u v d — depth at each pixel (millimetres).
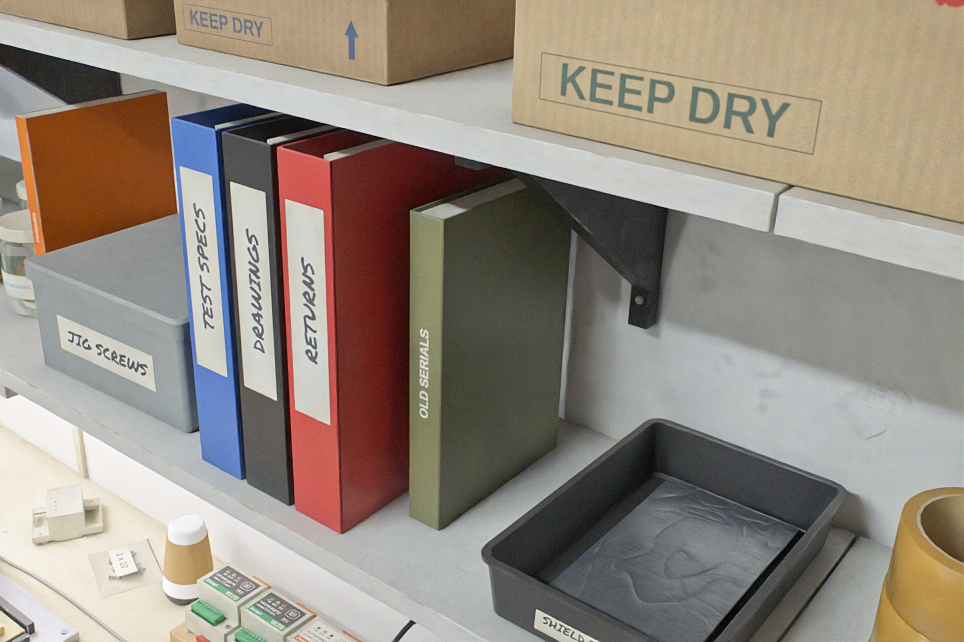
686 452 850
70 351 977
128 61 730
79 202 1044
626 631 626
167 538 1303
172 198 1135
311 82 645
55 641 1242
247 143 710
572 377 940
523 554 730
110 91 1212
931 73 425
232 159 725
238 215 740
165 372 896
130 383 934
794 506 802
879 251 446
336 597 1277
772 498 812
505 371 807
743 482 824
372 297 738
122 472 1513
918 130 435
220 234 760
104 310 914
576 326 919
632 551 756
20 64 1118
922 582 557
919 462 764
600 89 525
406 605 728
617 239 768
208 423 848
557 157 533
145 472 1472
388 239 734
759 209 474
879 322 749
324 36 657
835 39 445
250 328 773
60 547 1426
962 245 425
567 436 927
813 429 808
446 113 584
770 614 720
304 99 634
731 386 841
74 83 1174
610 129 529
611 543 766
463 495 807
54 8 792
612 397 919
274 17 678
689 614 696
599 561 745
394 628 1224
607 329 900
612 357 906
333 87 635
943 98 425
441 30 667
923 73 427
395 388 789
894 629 583
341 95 616
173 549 1298
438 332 726
